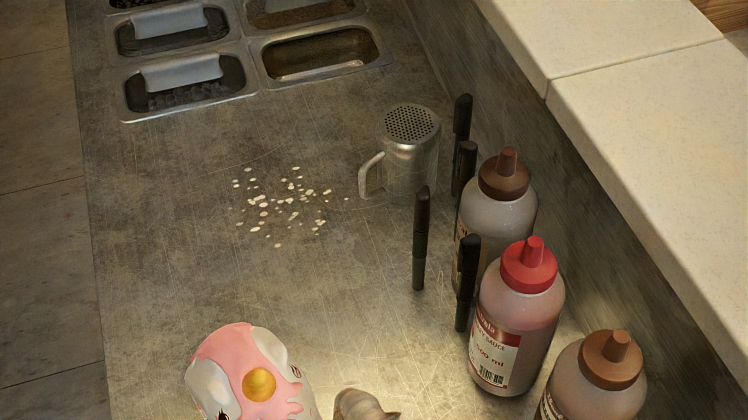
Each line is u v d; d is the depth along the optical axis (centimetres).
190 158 86.9
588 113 60.1
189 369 60.3
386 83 94.8
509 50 69.0
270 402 55.0
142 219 81.3
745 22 242.2
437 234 79.6
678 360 56.6
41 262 188.4
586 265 67.6
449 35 86.9
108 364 70.3
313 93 93.7
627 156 57.1
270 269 77.0
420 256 70.3
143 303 74.5
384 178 79.9
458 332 72.1
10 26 249.2
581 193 65.0
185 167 86.1
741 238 52.1
